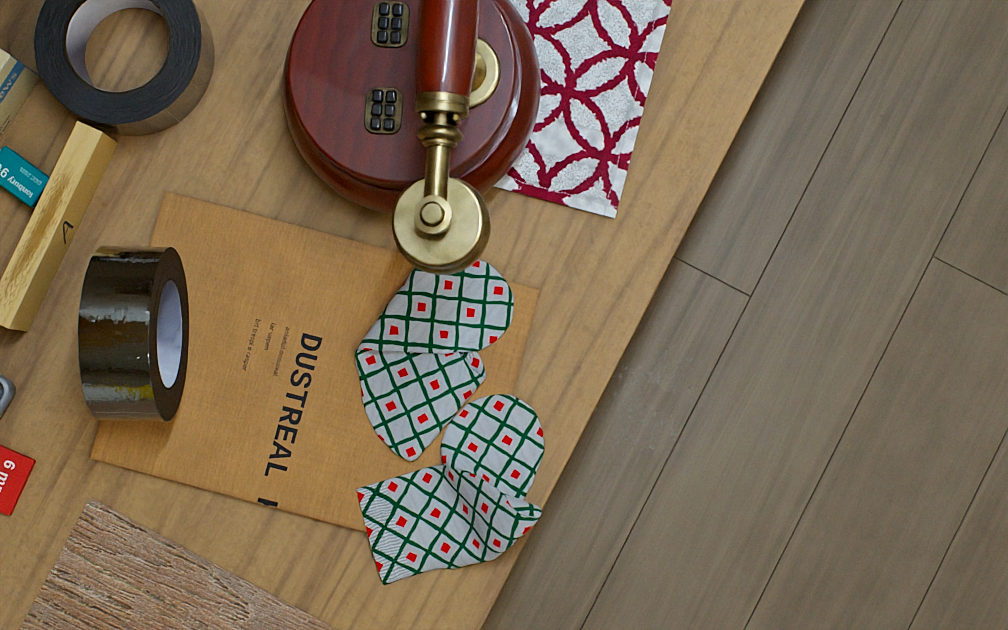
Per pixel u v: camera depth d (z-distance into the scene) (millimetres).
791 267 1985
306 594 1116
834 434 1970
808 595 1957
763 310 1981
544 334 1128
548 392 1125
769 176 1993
